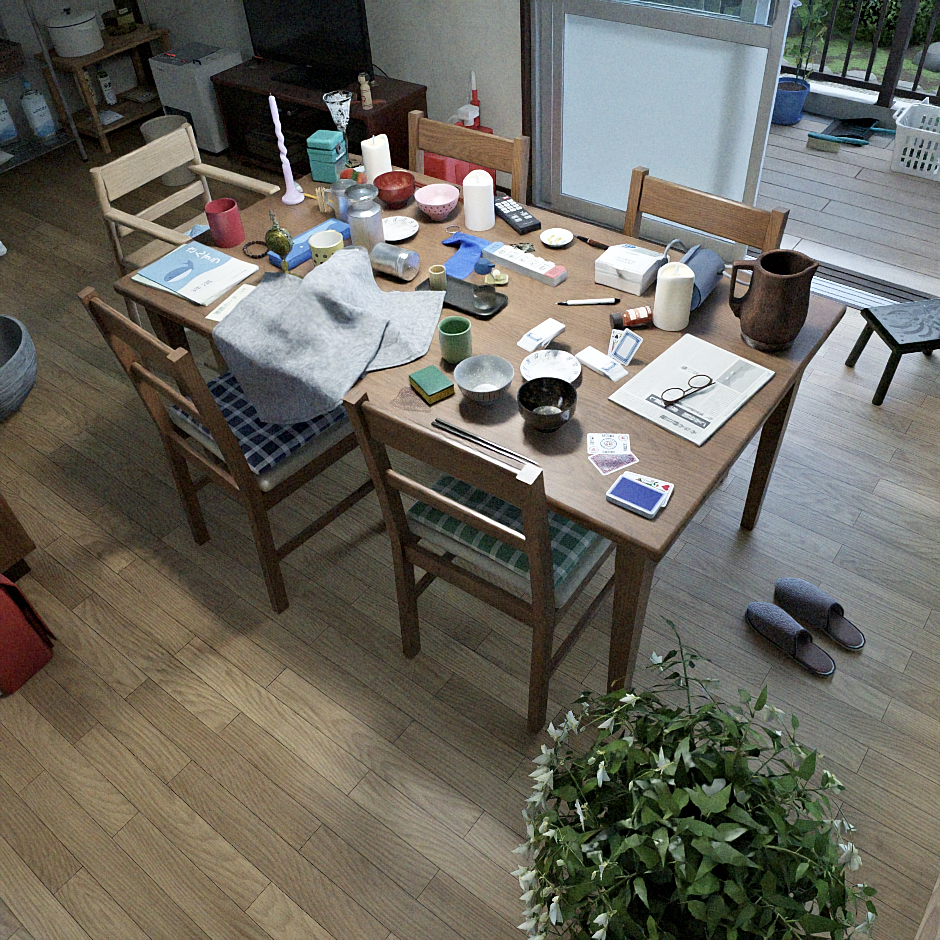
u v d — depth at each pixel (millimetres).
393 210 2185
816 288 3041
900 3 5589
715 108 2867
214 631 2120
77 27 3976
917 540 2196
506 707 1924
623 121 3119
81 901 1660
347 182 2094
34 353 2758
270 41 3642
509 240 2040
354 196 1892
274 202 2260
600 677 1965
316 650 2063
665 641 2024
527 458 1491
